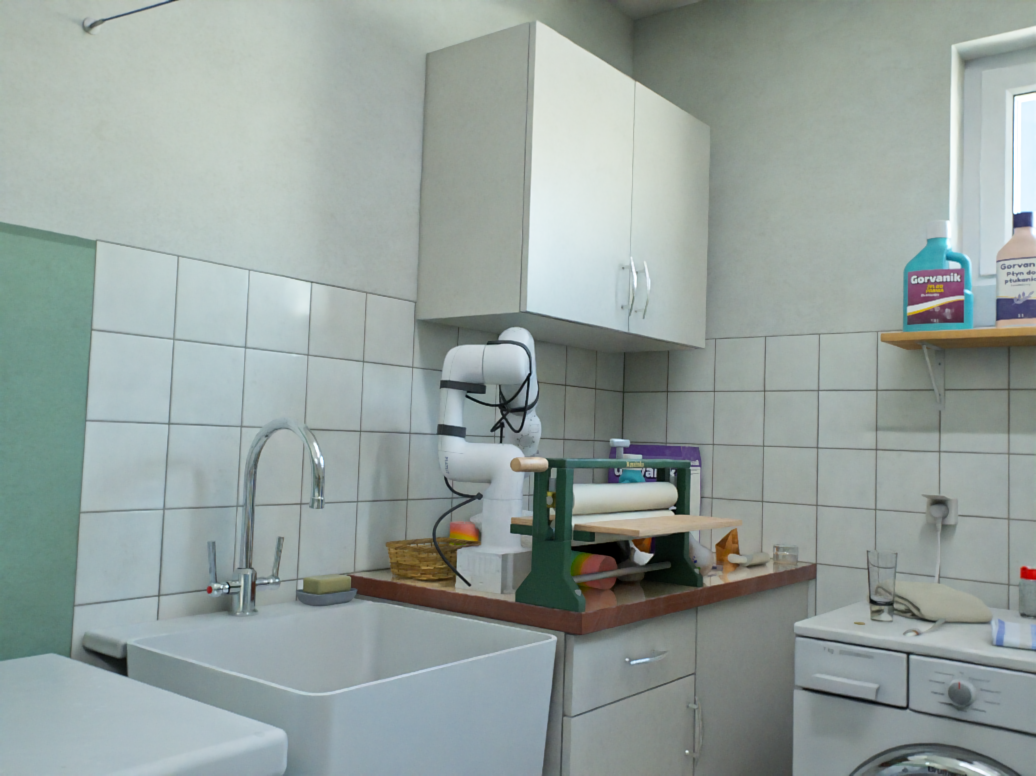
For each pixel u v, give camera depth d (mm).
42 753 991
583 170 2135
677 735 1918
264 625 1687
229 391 1775
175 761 987
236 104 1794
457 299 2087
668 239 2437
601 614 1669
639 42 2914
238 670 1639
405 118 2146
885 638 1776
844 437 2443
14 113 1477
